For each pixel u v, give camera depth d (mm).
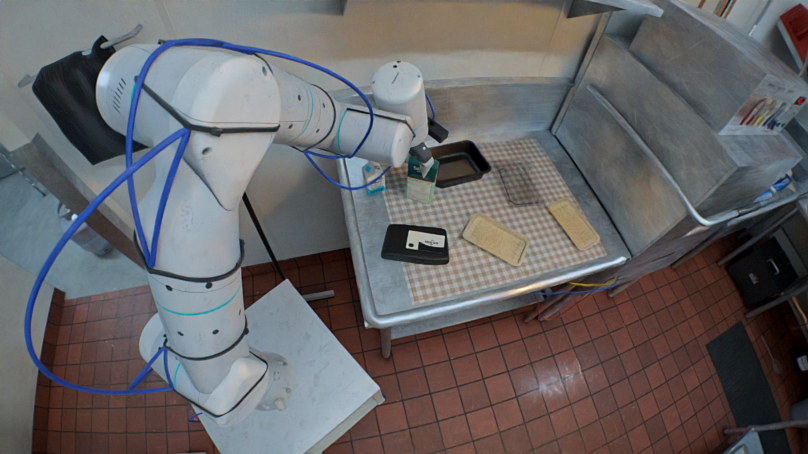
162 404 1415
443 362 1627
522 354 1647
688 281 1883
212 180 225
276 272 1878
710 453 1239
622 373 1565
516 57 989
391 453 1378
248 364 389
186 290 263
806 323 1196
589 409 1469
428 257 910
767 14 799
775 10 771
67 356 1473
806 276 1445
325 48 840
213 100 186
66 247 1905
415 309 851
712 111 611
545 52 984
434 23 839
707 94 611
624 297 1824
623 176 957
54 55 549
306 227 1592
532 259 963
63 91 585
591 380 1555
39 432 1140
